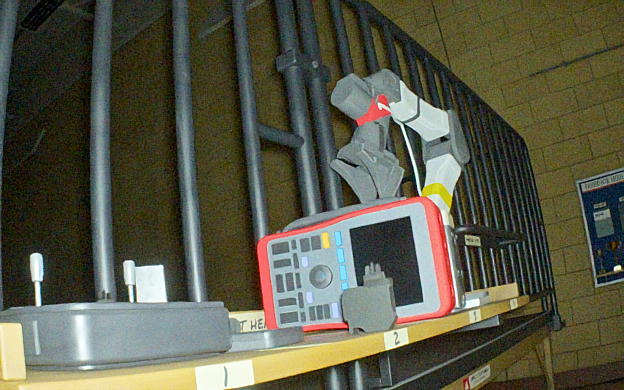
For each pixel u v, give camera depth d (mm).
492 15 4695
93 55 677
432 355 1705
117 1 9110
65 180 9353
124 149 8166
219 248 6547
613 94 3897
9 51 555
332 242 711
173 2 839
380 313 525
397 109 1048
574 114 4117
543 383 3950
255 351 429
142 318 340
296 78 1056
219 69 6987
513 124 4475
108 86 672
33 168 10420
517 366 4146
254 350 443
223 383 312
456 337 2314
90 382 241
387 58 5393
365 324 532
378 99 955
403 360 1712
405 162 5127
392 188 932
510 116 4501
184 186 754
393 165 923
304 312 708
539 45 4372
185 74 800
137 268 544
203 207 6820
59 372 296
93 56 676
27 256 10156
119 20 8927
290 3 1109
